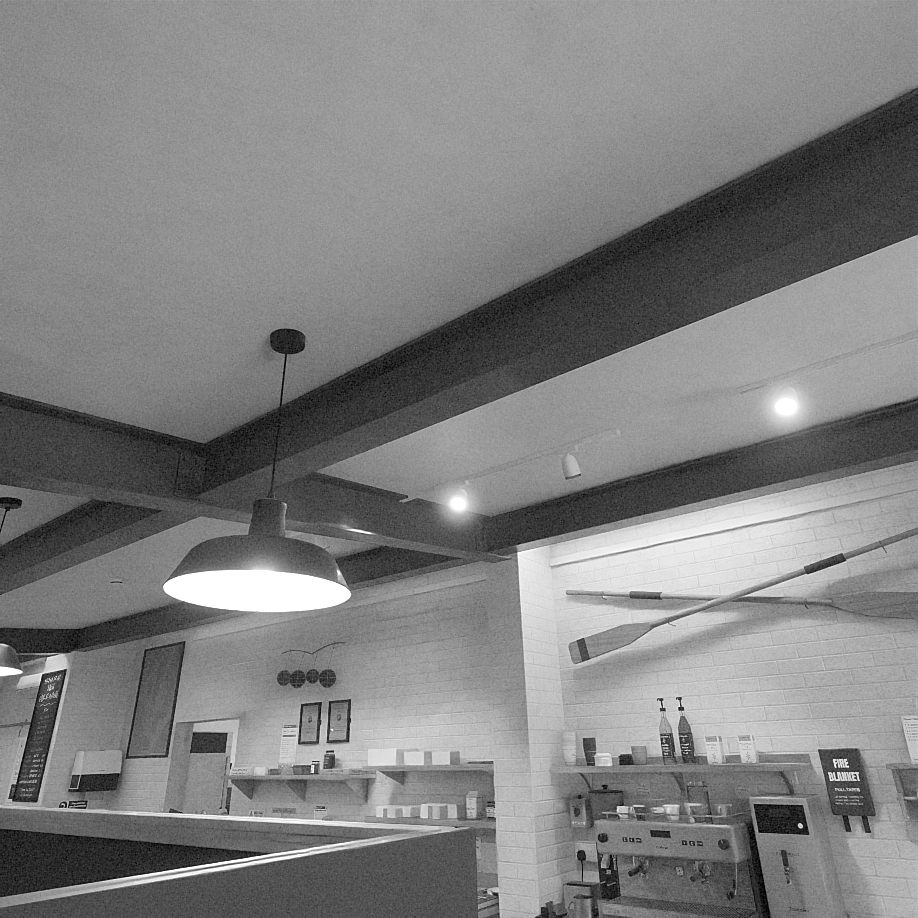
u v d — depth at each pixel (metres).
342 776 4.741
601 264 1.668
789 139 1.371
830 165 1.386
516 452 3.070
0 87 1.098
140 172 1.296
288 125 1.223
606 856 3.509
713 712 3.595
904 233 1.297
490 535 4.157
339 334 1.937
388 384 2.083
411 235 1.548
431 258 1.637
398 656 5.135
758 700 3.477
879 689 3.169
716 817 3.001
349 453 2.173
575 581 4.382
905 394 2.822
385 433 2.045
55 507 3.213
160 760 6.661
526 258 1.673
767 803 3.040
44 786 6.575
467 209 1.482
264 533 1.612
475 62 1.135
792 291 1.942
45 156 1.239
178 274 1.606
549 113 1.252
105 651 7.379
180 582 1.617
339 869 0.617
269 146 1.265
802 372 2.456
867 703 3.181
